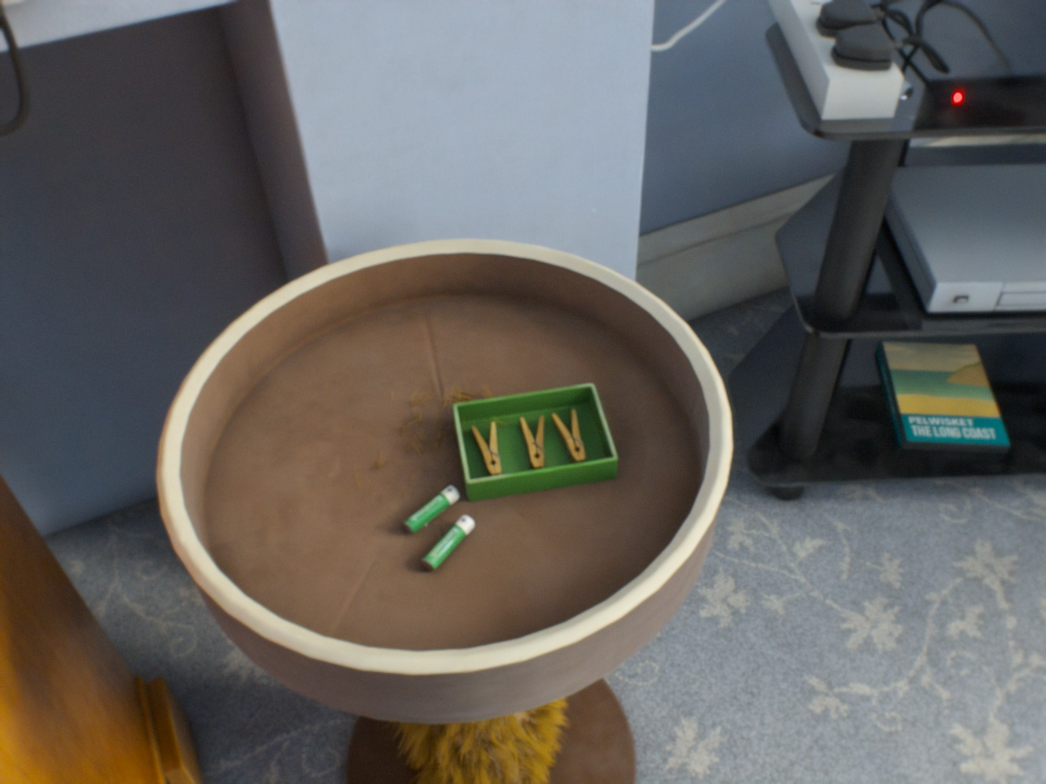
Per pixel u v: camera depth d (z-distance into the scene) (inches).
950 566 48.53
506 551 24.88
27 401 45.36
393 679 20.96
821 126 33.69
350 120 29.10
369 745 41.89
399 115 29.71
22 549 29.98
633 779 40.64
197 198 42.42
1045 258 42.18
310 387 29.20
